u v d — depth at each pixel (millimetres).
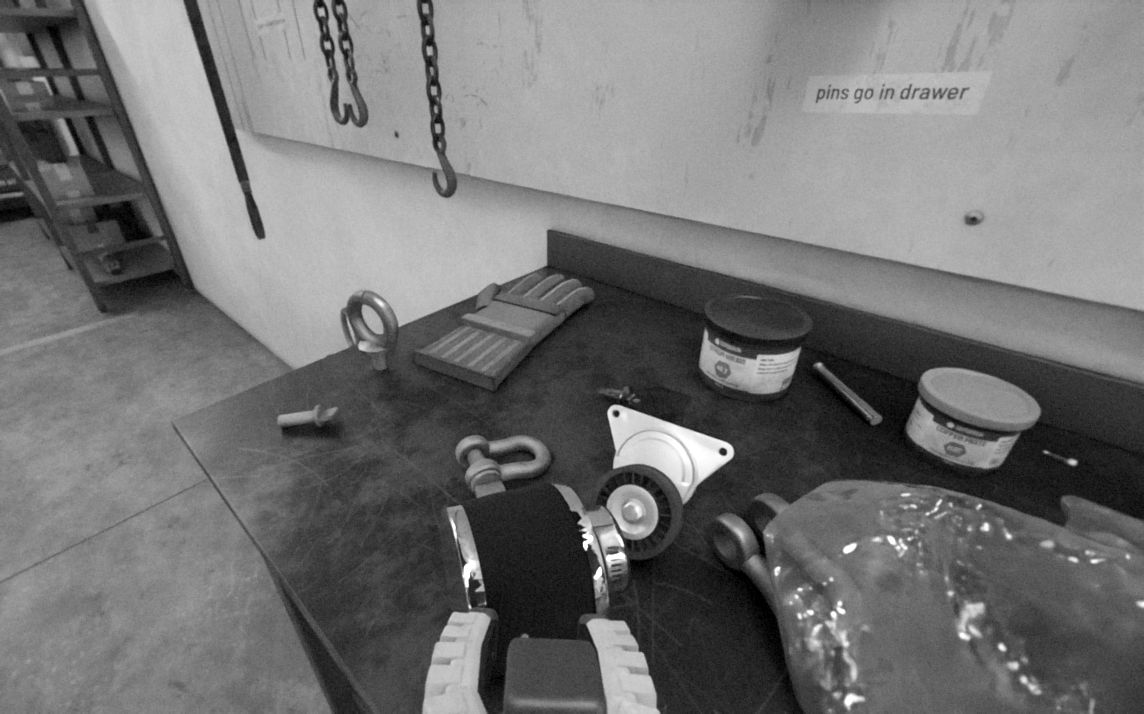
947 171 415
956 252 431
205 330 2458
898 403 491
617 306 689
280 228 1621
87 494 1534
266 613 1196
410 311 1233
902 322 511
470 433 461
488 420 477
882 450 434
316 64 1018
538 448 424
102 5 2038
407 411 491
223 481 413
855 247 482
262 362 2190
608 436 455
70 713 1018
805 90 462
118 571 1300
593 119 626
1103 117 348
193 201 2217
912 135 422
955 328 489
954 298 481
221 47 1299
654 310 677
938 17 385
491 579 238
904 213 446
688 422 470
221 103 1314
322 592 325
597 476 412
